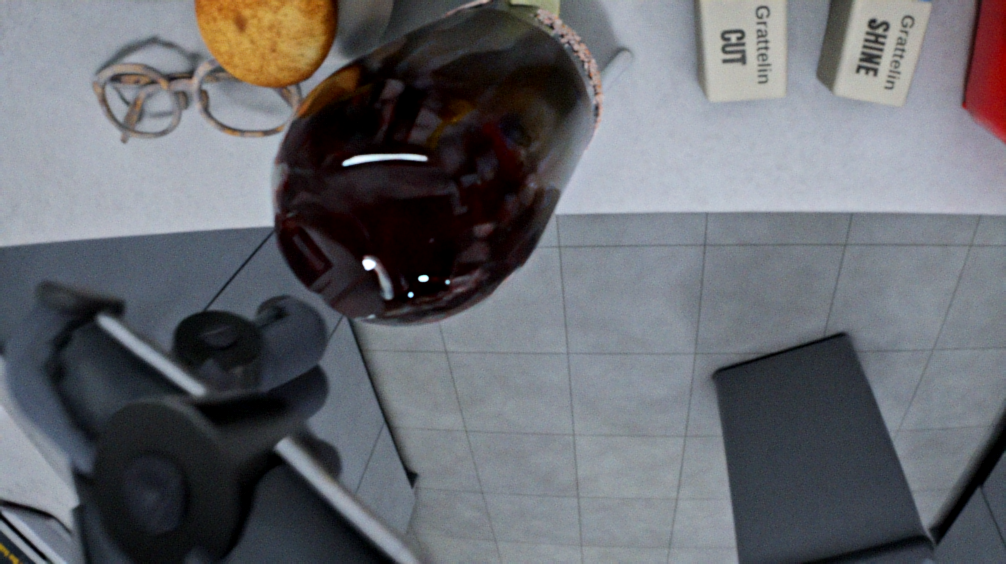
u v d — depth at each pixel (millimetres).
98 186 315
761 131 247
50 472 579
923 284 1263
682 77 239
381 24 217
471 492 1991
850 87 204
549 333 1511
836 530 1000
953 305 1282
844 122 238
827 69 213
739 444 1281
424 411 1764
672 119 251
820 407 1241
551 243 1351
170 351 828
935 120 228
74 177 314
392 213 150
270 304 86
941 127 229
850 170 250
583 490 1897
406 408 1768
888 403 1501
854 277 1284
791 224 1232
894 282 1273
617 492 1881
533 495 1951
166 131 266
